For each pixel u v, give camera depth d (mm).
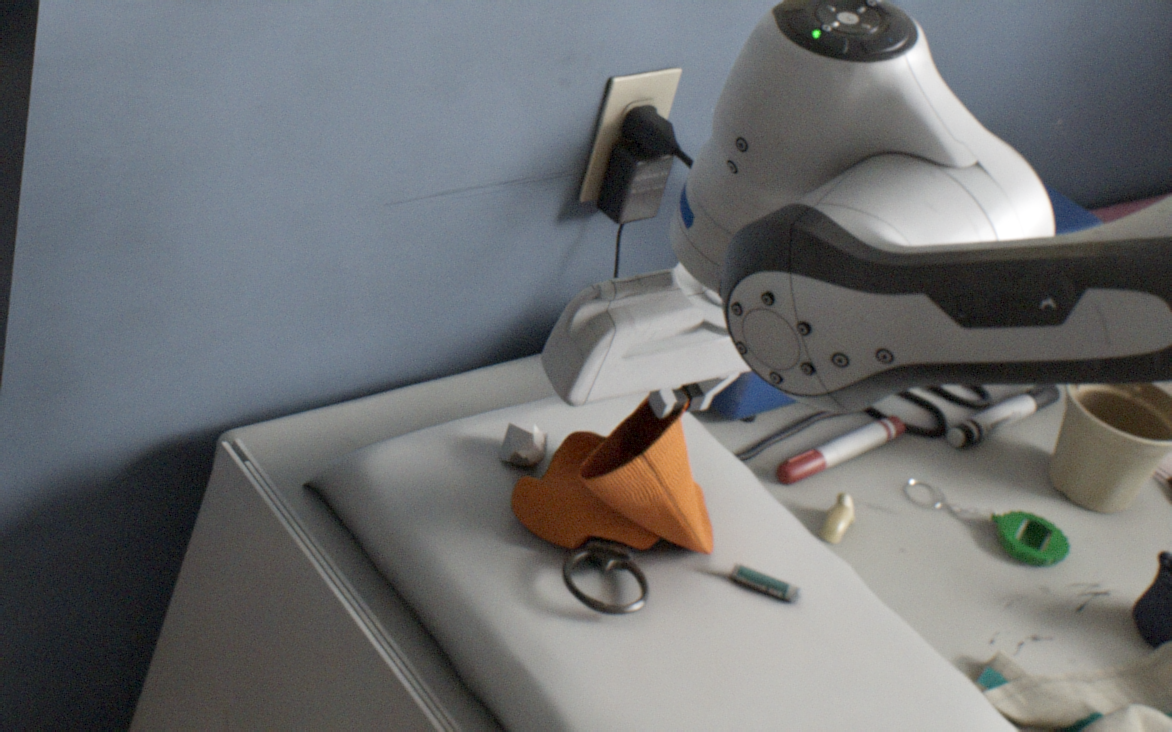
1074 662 1261
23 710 1445
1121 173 1878
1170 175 1932
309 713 1220
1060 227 1547
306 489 1302
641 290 1026
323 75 1262
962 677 1162
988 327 784
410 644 1186
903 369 823
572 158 1437
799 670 1135
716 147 975
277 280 1342
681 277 1065
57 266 1230
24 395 1275
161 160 1228
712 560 1212
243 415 1398
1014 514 1375
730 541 1232
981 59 1649
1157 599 1275
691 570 1200
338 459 1273
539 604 1155
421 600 1183
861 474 1409
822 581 1214
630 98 1428
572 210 1470
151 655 1490
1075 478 1407
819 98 907
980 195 882
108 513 1379
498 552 1192
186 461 1393
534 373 1462
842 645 1161
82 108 1173
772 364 865
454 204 1396
